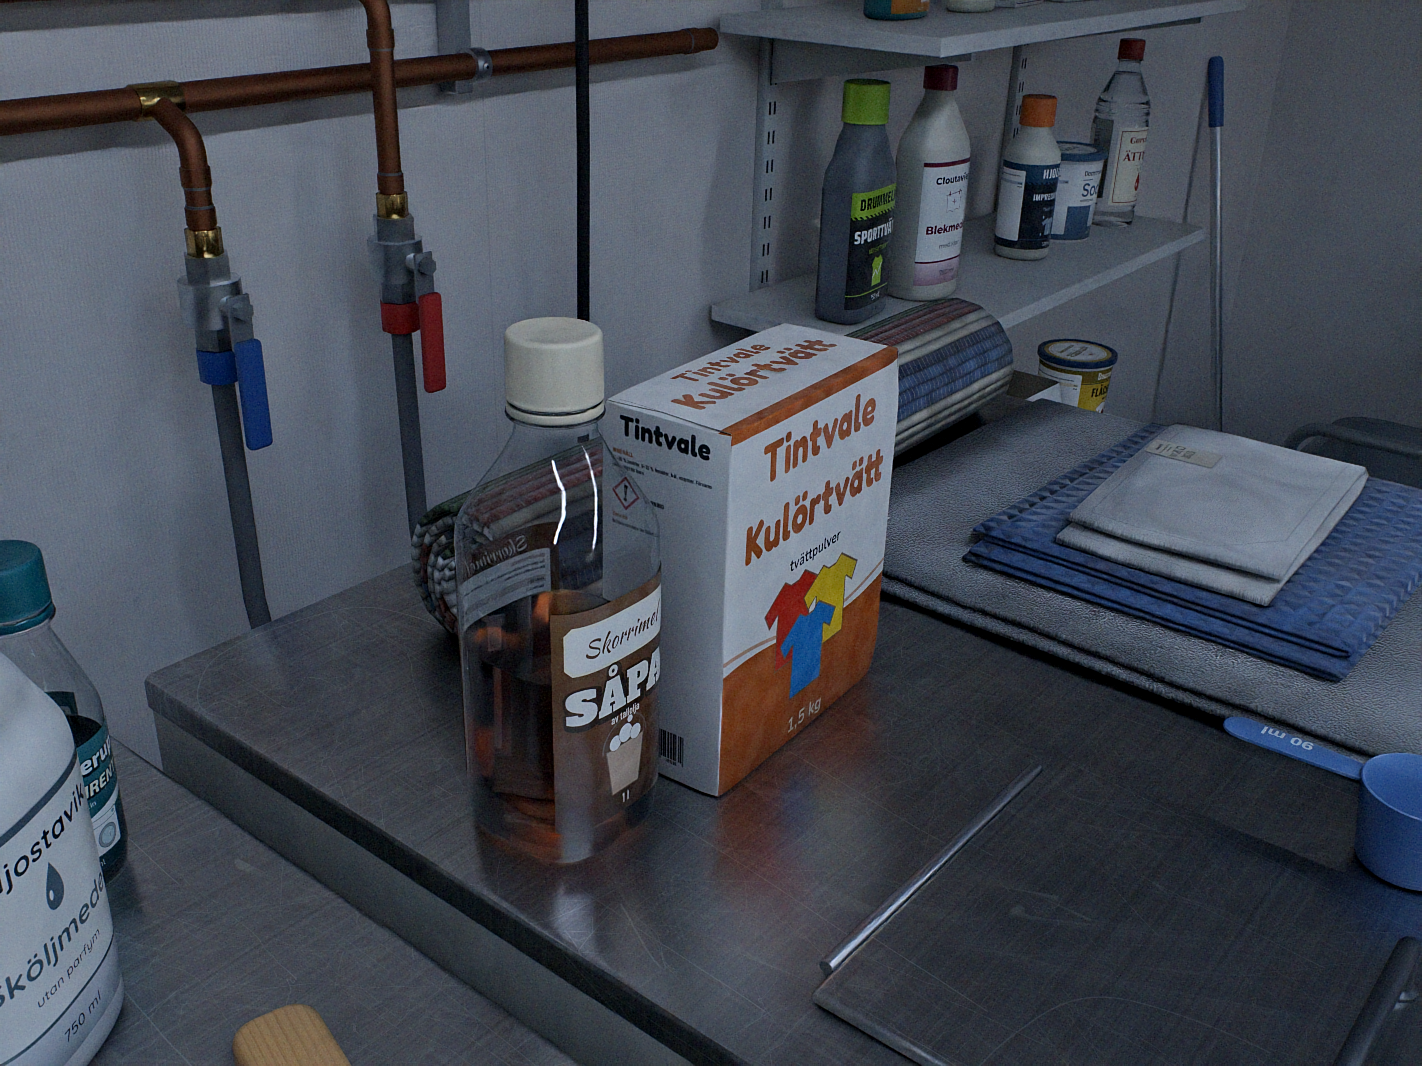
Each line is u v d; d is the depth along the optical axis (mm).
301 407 1197
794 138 1635
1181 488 978
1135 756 775
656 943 631
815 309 1534
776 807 724
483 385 1358
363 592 923
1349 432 2176
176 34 1012
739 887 667
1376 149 2797
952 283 1629
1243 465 1021
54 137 965
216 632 1197
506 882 666
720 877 673
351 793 725
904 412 1096
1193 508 949
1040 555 934
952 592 915
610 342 1486
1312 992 603
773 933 639
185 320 1006
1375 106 2773
